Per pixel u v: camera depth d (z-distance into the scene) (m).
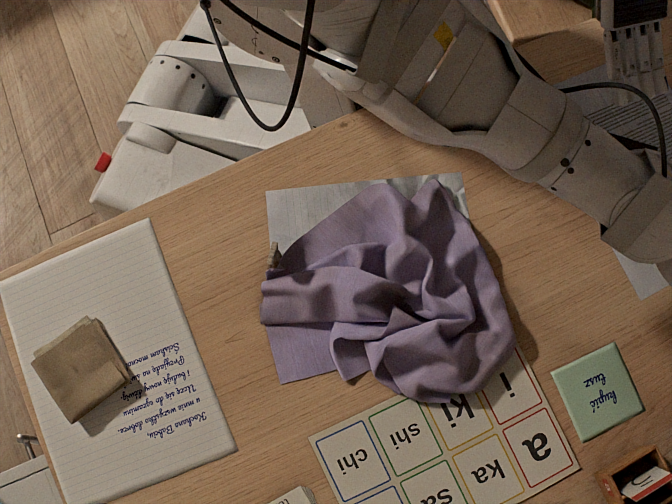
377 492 0.749
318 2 0.447
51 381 0.769
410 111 0.568
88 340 0.792
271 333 0.799
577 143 0.584
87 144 1.683
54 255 0.830
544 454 0.756
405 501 0.746
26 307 0.812
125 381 0.775
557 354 0.789
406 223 0.789
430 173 0.851
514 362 0.785
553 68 0.890
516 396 0.775
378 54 0.531
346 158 0.857
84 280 0.820
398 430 0.767
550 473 0.750
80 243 0.833
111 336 0.801
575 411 0.770
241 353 0.795
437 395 0.771
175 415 0.776
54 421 0.775
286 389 0.783
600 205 0.599
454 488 0.748
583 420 0.767
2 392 1.519
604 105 0.875
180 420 0.775
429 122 0.582
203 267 0.823
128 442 0.768
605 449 0.757
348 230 0.826
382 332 0.767
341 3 0.492
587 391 0.775
